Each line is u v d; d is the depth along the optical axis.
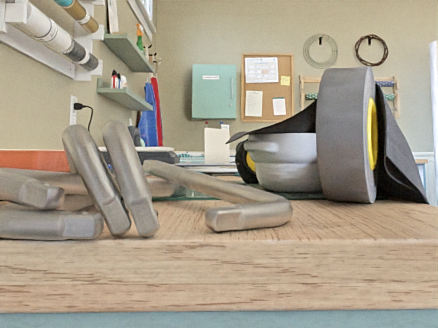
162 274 0.264
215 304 0.263
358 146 0.416
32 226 0.260
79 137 0.282
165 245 0.266
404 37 4.311
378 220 0.346
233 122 4.157
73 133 0.285
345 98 0.430
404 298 0.267
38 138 1.422
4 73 1.189
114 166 0.278
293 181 0.541
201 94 3.954
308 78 4.218
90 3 1.781
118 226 0.270
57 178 0.346
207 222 0.289
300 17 4.297
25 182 0.273
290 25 4.284
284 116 4.172
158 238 0.272
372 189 0.463
